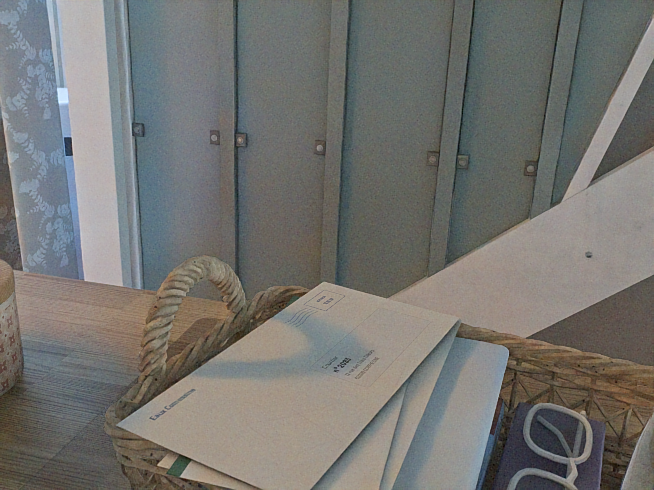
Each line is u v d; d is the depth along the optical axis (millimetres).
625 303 1937
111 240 2212
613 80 1764
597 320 1973
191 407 383
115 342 627
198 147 2107
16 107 2103
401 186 1993
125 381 569
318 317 489
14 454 480
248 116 2035
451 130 1889
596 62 1759
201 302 709
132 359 601
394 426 378
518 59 1802
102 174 2139
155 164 2162
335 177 2016
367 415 382
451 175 1931
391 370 427
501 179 1917
